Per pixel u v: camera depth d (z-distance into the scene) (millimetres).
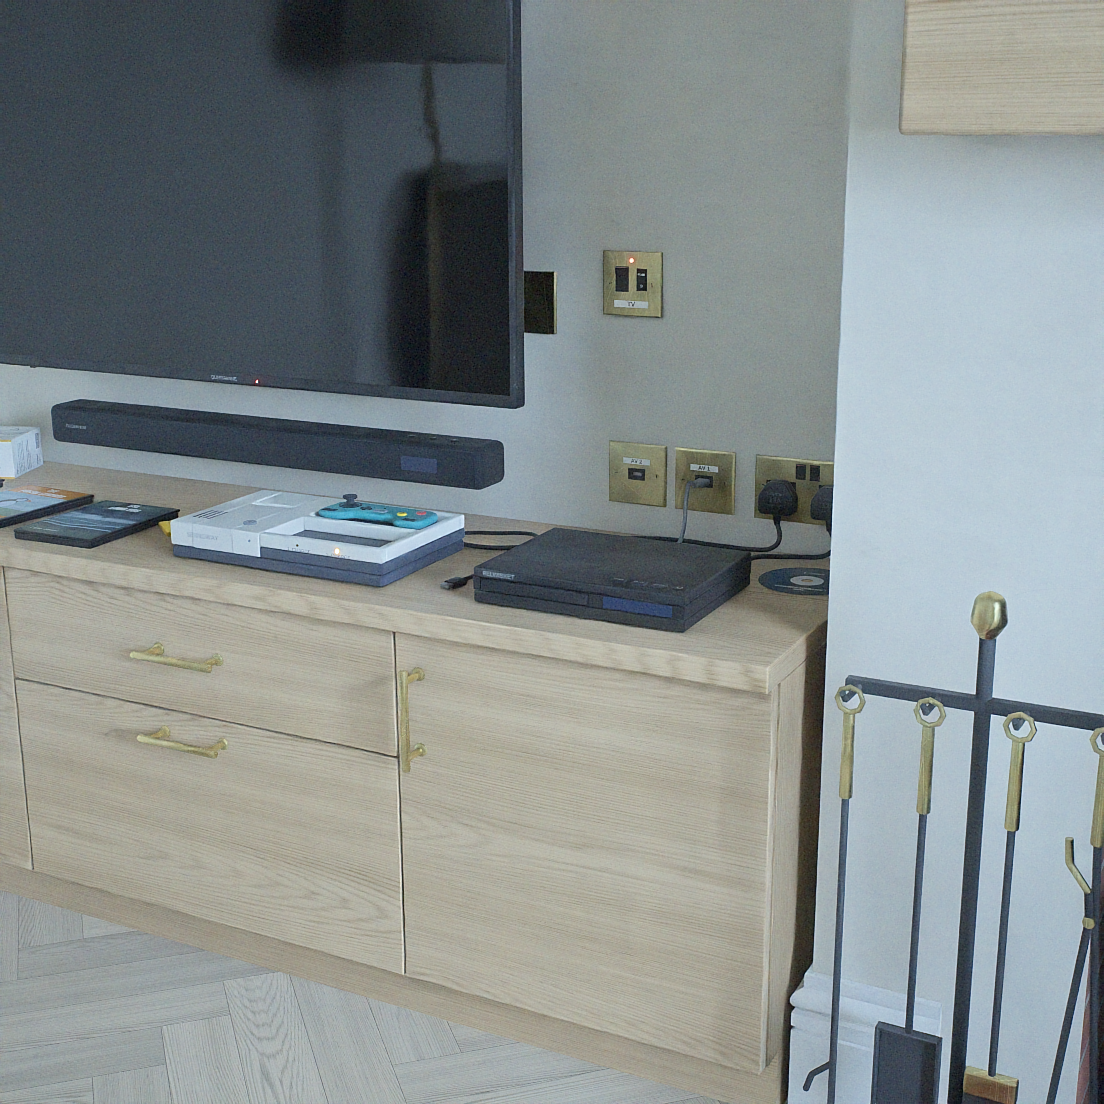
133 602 2092
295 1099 1925
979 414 1599
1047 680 1631
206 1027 2078
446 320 2104
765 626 1796
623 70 2068
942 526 1644
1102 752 1442
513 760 1867
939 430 1622
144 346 2357
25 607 2189
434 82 2029
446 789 1923
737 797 1738
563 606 1828
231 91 2177
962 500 1628
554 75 2115
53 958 2251
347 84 2089
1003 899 1518
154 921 2305
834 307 2012
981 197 1548
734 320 2078
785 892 1810
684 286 2100
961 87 1389
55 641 2177
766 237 2032
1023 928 1707
